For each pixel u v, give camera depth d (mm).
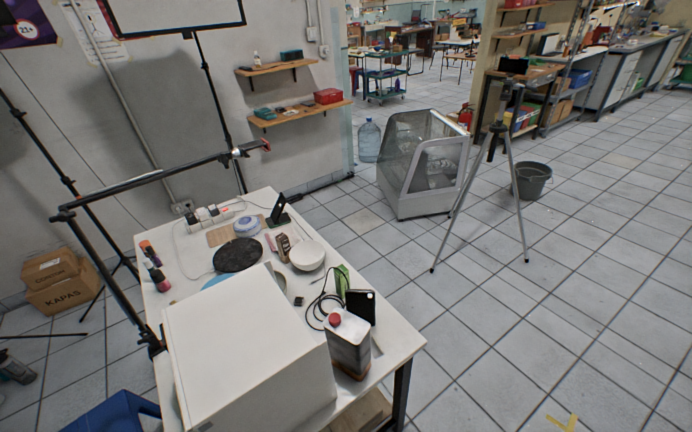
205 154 2314
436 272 2053
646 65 4322
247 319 657
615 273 1935
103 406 1073
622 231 2242
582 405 1356
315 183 3060
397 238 2364
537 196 2616
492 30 2941
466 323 1727
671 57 4408
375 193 2918
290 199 2877
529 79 2868
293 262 1084
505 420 1332
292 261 1088
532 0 2867
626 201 2529
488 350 1590
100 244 2195
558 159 3194
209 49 2007
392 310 968
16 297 2055
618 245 2130
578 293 1834
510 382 1456
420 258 2170
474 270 2042
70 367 1688
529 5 2905
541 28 3099
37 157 1779
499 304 1812
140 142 2036
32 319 1982
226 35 2024
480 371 1508
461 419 1347
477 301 1841
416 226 2466
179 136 2153
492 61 3165
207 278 1143
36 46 1572
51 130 1758
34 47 1570
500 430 1303
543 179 2490
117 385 1586
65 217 600
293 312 663
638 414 1313
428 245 2274
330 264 1155
